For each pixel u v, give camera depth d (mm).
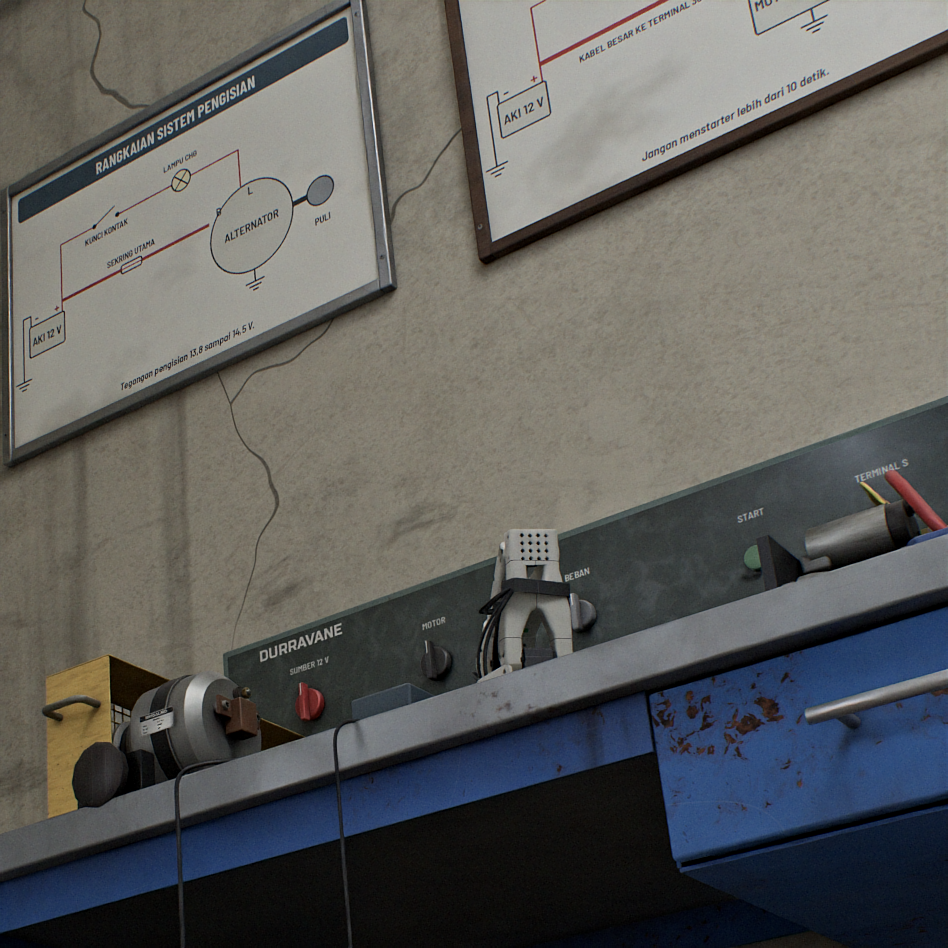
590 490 2342
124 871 1689
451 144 2650
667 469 2284
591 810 1700
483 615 2246
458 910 1996
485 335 2514
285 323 2719
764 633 1357
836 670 1338
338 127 2784
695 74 2419
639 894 1987
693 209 2371
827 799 1314
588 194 2467
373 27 2813
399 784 1536
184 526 2748
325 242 2731
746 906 2024
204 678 1896
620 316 2391
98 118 3145
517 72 2603
